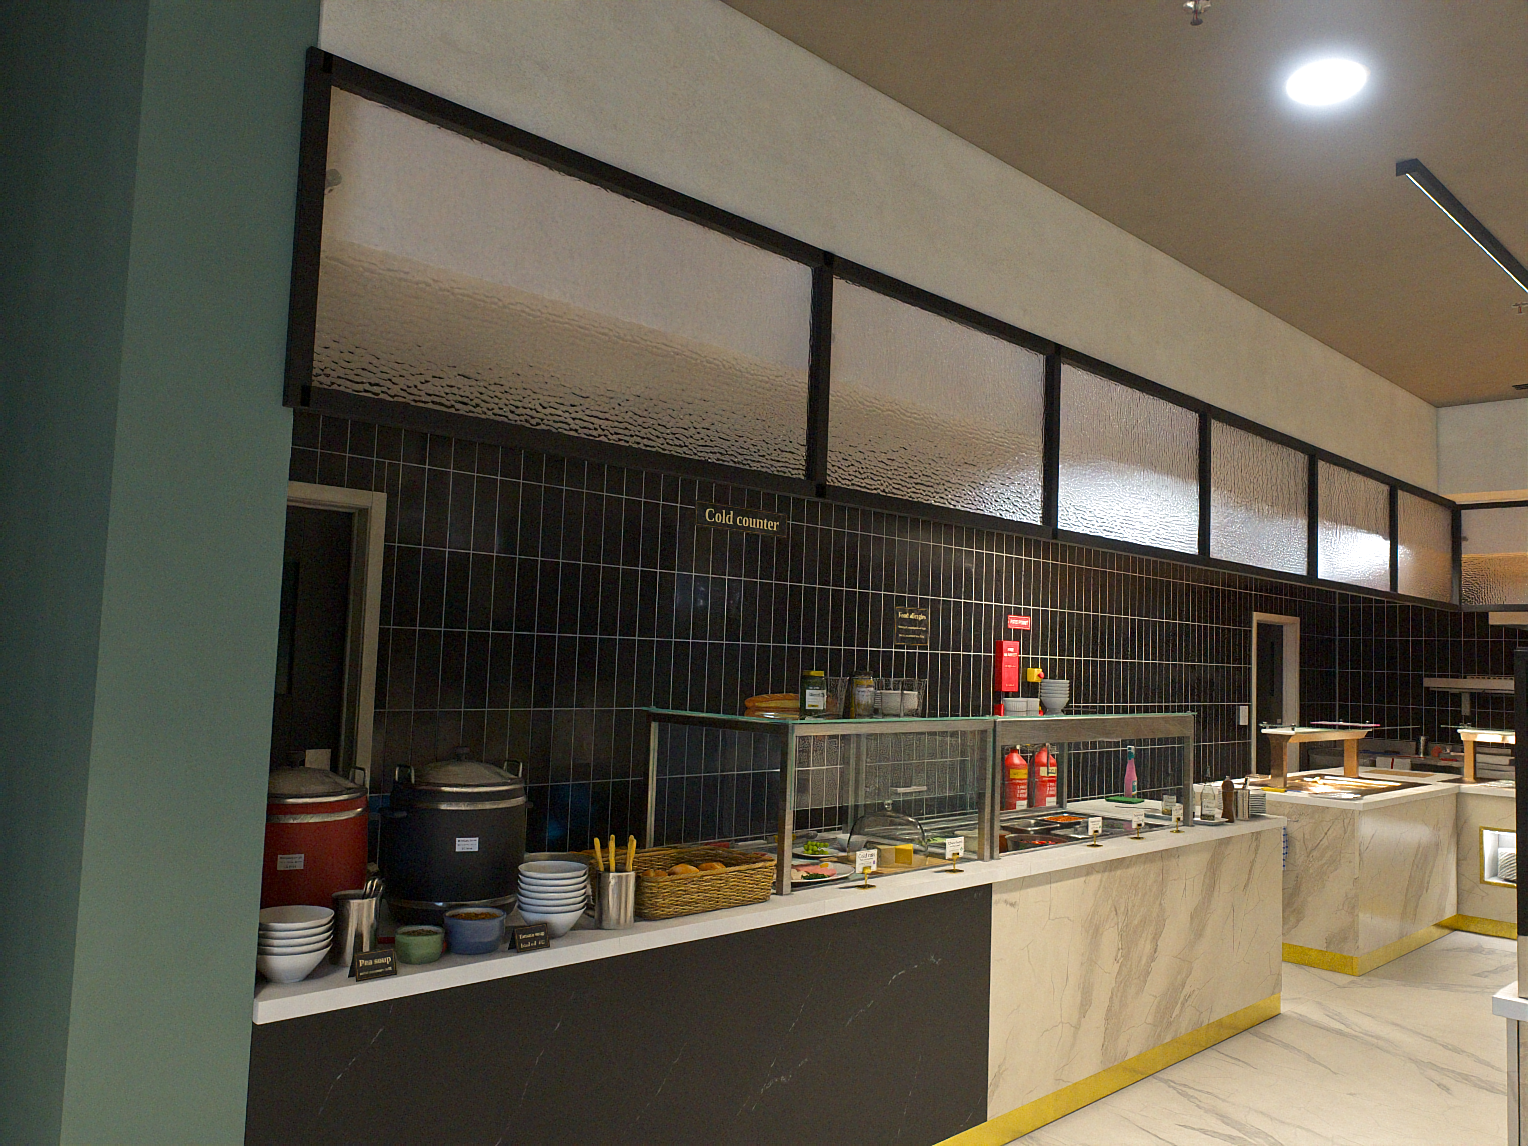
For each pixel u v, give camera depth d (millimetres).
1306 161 3813
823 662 5851
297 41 2225
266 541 2158
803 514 5777
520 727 4598
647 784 3661
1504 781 7744
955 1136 3592
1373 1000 5609
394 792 2758
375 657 4166
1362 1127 4024
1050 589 7358
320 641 4148
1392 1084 4460
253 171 2160
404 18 2370
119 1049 1963
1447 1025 5247
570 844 4750
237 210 2138
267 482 2163
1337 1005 5502
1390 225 4327
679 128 2886
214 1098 2068
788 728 3240
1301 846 6292
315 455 4046
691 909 2931
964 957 3642
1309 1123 4043
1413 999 5652
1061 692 4629
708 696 5301
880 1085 3343
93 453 2074
